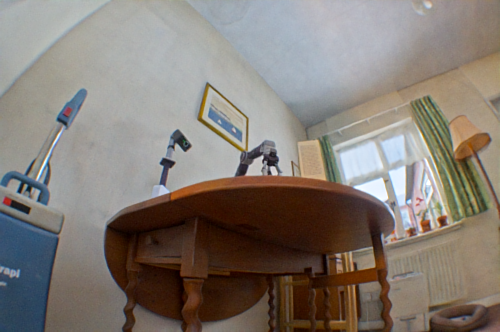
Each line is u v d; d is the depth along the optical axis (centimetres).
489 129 136.5
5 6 18.0
